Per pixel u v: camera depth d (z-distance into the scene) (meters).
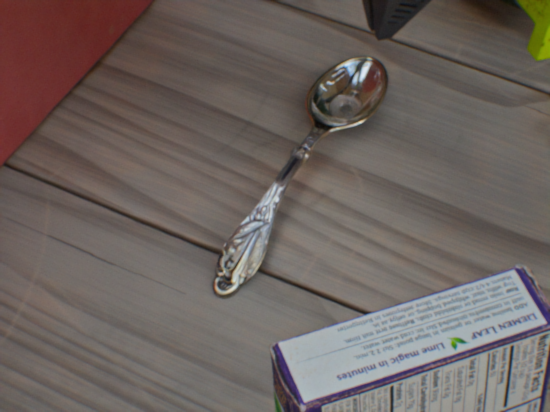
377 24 0.539
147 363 0.527
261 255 0.552
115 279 0.554
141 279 0.554
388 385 0.433
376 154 0.593
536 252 0.556
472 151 0.593
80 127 0.609
